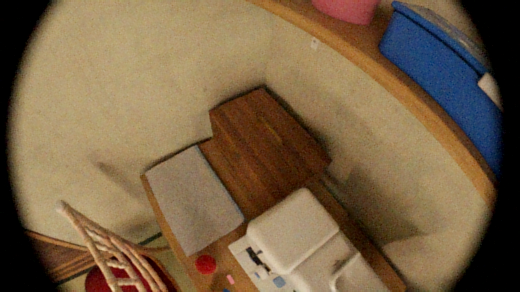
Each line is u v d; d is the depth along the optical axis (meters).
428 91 0.138
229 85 0.574
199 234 0.495
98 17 0.234
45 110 0.265
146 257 0.626
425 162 0.297
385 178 0.404
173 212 0.521
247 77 0.593
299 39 0.439
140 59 0.351
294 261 0.234
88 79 0.301
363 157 0.442
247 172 0.492
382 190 0.425
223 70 0.517
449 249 0.278
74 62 0.257
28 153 0.278
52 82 0.246
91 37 0.251
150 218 0.892
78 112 0.328
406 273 0.425
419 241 0.358
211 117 0.544
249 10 0.413
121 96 0.382
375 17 0.248
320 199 0.583
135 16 0.279
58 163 0.361
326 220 0.267
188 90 0.496
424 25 0.112
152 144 0.554
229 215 0.532
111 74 0.330
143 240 1.053
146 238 1.056
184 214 0.522
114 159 0.493
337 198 0.608
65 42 0.220
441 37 0.104
